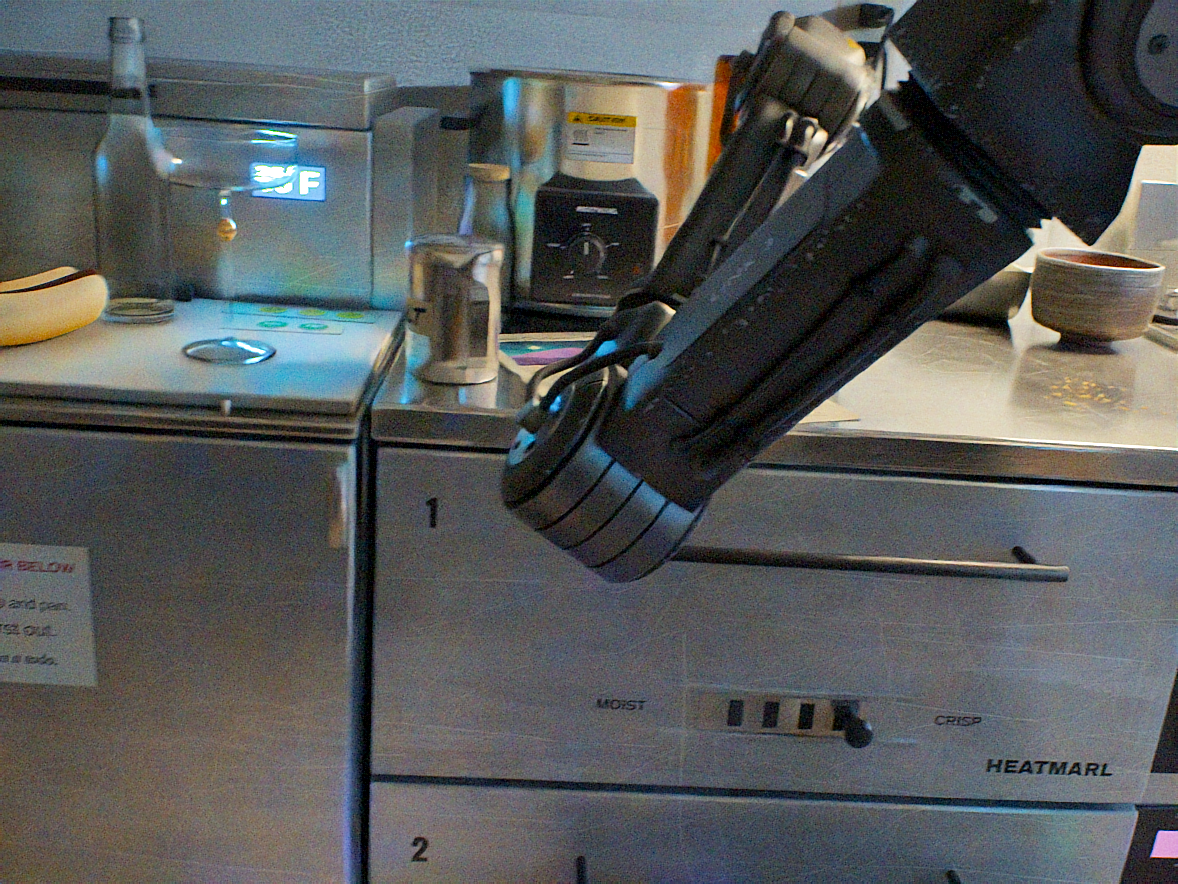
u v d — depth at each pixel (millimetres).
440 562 859
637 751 914
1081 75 418
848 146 505
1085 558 874
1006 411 914
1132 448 849
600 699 898
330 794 900
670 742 913
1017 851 955
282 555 837
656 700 901
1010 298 1227
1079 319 1139
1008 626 890
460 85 1313
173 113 1042
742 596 875
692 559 816
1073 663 902
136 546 831
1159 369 1095
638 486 557
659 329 610
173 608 847
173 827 905
